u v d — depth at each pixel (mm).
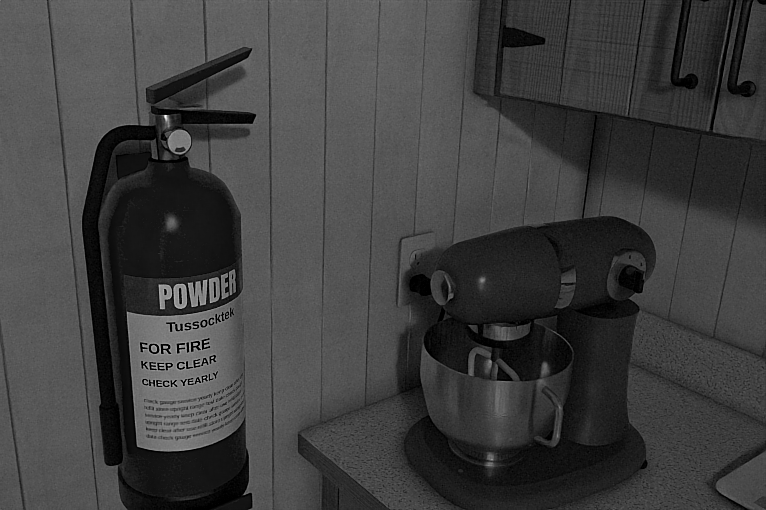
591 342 1059
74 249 861
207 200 773
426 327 1269
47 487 922
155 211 749
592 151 1414
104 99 834
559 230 991
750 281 1223
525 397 939
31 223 823
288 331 1087
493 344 977
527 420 954
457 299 932
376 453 1106
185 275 768
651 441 1165
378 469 1070
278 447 1137
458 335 1117
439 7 1093
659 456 1128
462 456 1039
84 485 953
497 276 921
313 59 986
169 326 780
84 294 883
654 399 1285
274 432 1124
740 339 1254
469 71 1165
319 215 1063
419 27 1080
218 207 782
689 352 1307
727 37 844
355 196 1094
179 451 830
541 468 1027
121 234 754
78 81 812
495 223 1303
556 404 924
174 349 789
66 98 809
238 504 881
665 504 1022
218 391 831
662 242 1334
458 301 931
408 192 1157
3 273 820
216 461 856
